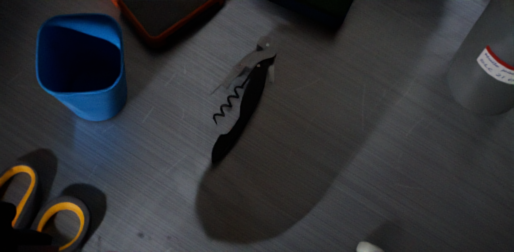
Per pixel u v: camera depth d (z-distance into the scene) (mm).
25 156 753
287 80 780
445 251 740
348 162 760
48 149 755
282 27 794
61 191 745
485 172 761
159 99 771
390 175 758
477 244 743
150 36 766
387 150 764
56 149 755
